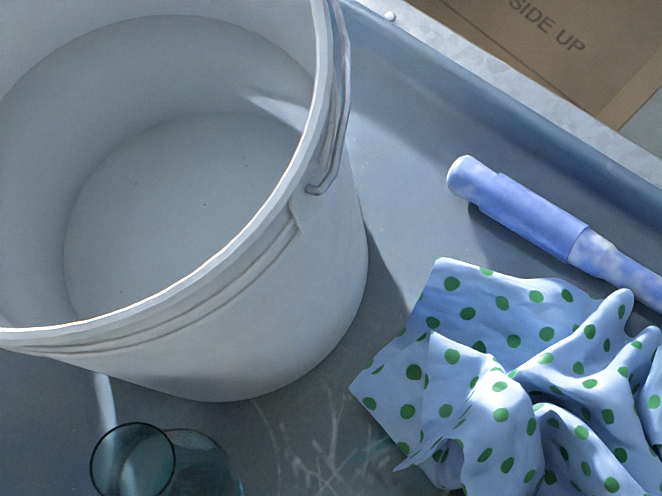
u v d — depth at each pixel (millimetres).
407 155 713
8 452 674
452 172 680
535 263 693
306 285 558
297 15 537
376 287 692
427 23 743
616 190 682
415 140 716
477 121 715
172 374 564
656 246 693
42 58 598
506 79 731
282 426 672
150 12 600
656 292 661
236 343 549
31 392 682
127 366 531
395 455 666
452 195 705
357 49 731
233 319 516
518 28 1735
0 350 690
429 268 694
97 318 441
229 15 593
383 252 698
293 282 537
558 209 675
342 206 563
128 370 542
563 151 683
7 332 439
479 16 1742
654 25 1729
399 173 710
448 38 740
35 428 677
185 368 556
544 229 669
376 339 684
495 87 693
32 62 595
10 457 673
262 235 465
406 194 707
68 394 681
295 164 453
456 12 1745
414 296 690
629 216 695
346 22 717
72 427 676
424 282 692
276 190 451
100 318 440
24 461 672
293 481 664
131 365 529
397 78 726
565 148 681
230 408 676
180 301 459
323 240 545
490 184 675
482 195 676
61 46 600
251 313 525
